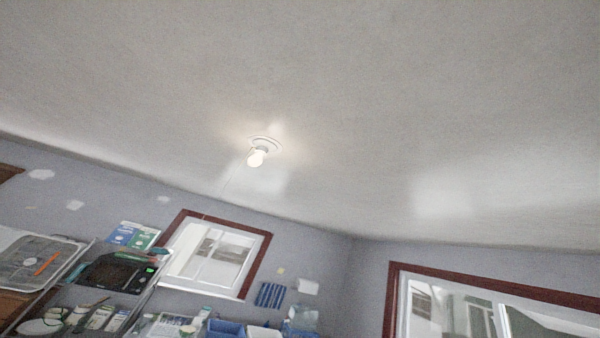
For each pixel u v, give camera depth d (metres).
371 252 2.852
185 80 0.612
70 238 2.276
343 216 1.897
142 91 0.726
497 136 0.520
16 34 0.602
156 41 0.500
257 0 0.360
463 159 0.645
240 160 1.151
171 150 1.286
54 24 0.529
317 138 0.737
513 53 0.341
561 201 0.737
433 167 0.731
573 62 0.332
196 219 2.830
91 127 1.243
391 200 1.166
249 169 1.264
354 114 0.572
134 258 2.064
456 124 0.516
